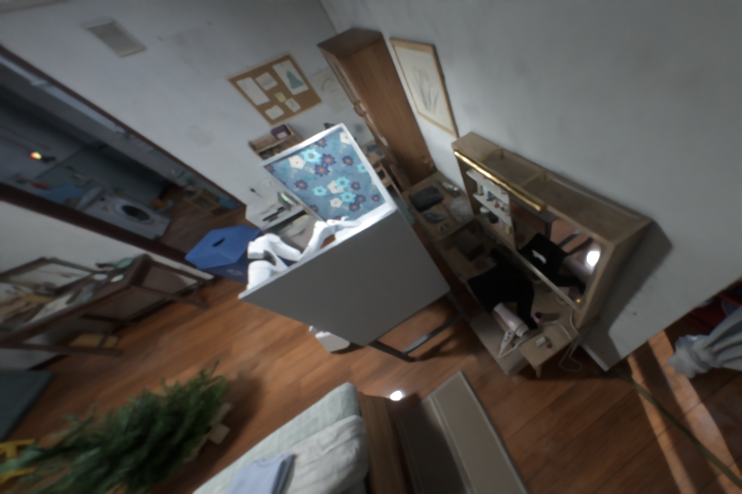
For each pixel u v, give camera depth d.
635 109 0.551
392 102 1.838
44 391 3.216
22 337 2.767
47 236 2.752
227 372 2.648
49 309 2.815
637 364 1.698
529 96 0.786
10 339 2.742
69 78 2.259
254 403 2.343
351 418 1.462
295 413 2.170
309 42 2.664
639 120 0.556
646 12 0.460
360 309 1.311
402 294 1.408
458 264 1.717
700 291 0.685
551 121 0.765
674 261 0.692
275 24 2.501
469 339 2.108
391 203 1.046
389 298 1.373
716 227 0.558
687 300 0.738
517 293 1.441
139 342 3.325
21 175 4.660
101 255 2.998
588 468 1.482
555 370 1.798
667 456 1.440
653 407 1.560
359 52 1.585
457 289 2.450
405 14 1.192
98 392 2.986
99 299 2.810
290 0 2.464
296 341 2.634
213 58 2.458
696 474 1.388
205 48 2.410
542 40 0.648
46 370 3.452
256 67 2.593
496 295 1.474
